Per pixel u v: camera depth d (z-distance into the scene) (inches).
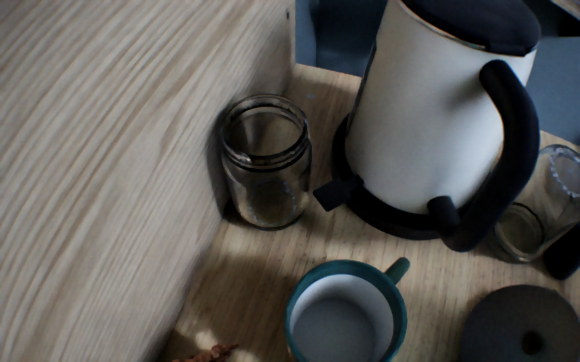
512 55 7.80
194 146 10.90
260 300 13.28
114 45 6.29
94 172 6.82
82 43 5.47
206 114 11.08
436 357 11.95
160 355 12.17
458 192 12.52
